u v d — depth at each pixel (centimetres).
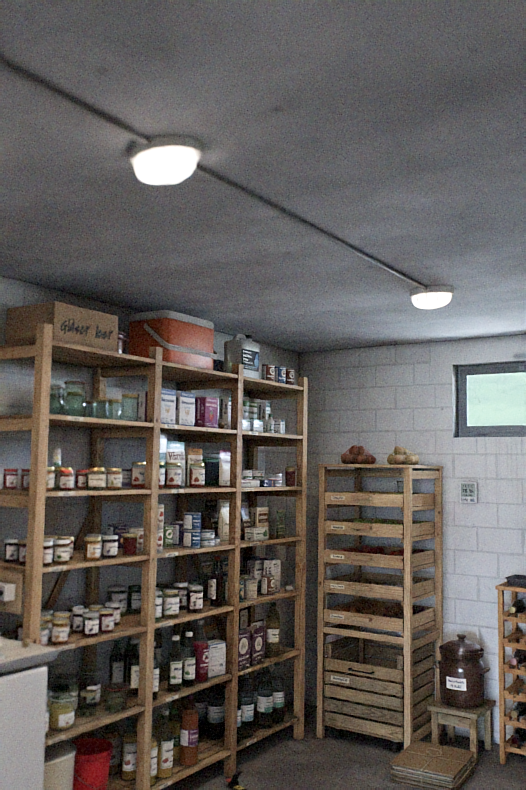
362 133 187.6
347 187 223.6
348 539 507.8
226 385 413.8
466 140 190.6
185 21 141.7
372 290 350.9
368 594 440.3
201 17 140.4
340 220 253.2
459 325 431.4
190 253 295.1
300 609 452.0
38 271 326.2
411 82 162.6
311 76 160.8
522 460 450.7
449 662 429.2
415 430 489.0
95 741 348.8
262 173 214.0
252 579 416.9
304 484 460.3
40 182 223.5
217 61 155.5
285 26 142.8
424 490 482.0
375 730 430.9
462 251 286.6
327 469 469.1
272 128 185.6
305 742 441.1
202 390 449.0
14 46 151.1
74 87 167.1
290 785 380.8
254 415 468.5
